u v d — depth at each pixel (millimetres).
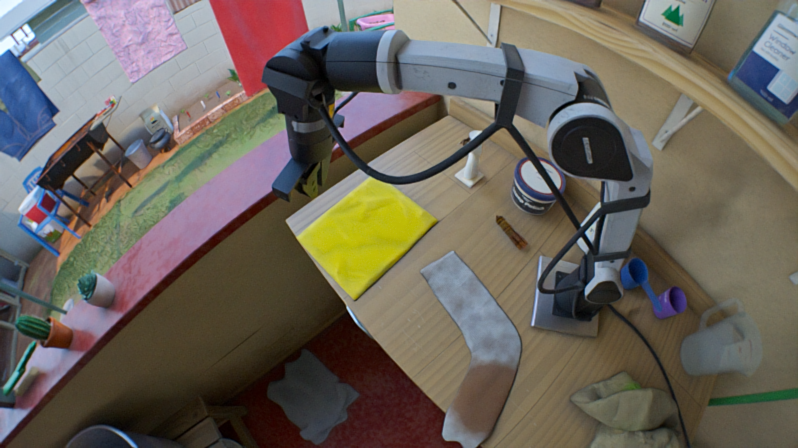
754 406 275
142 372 540
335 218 588
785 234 184
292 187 308
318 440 993
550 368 399
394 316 473
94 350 363
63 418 318
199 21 2057
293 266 827
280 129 2239
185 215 559
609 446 272
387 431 1031
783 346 205
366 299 492
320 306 1127
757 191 215
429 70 186
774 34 79
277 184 305
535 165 210
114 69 1633
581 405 323
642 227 472
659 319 410
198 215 556
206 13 2050
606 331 419
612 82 366
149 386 590
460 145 697
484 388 390
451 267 513
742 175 231
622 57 321
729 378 346
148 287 451
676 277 418
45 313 1215
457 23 547
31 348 260
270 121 2331
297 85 197
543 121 182
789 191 163
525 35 445
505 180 629
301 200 682
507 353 419
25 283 1381
